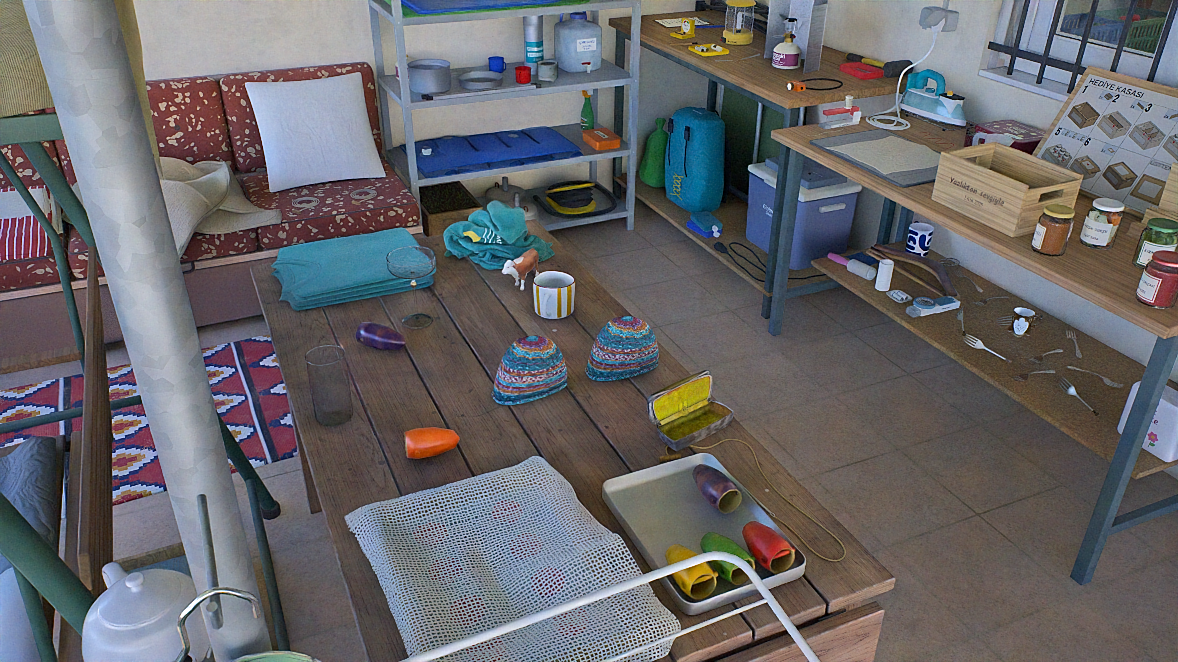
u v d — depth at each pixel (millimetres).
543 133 4251
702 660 1289
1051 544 2543
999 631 2277
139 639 883
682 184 4163
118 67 482
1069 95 2724
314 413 1757
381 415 1753
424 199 4095
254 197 3559
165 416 576
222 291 3399
